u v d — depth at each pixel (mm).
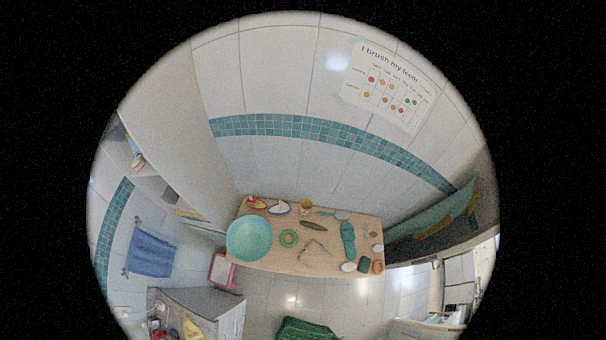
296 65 163
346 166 474
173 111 155
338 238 698
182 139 238
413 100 142
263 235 666
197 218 604
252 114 314
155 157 166
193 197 365
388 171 434
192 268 790
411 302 1042
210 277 986
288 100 267
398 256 1327
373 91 181
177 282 585
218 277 999
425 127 194
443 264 1283
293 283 1225
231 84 205
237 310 757
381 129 285
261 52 121
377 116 250
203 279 936
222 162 507
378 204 668
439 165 280
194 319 352
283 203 664
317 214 752
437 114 124
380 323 960
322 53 119
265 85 222
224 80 187
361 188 576
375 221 767
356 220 759
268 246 624
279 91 241
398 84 125
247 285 1172
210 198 476
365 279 1260
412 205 591
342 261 638
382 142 327
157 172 202
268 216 731
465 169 186
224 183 570
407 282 1205
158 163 183
